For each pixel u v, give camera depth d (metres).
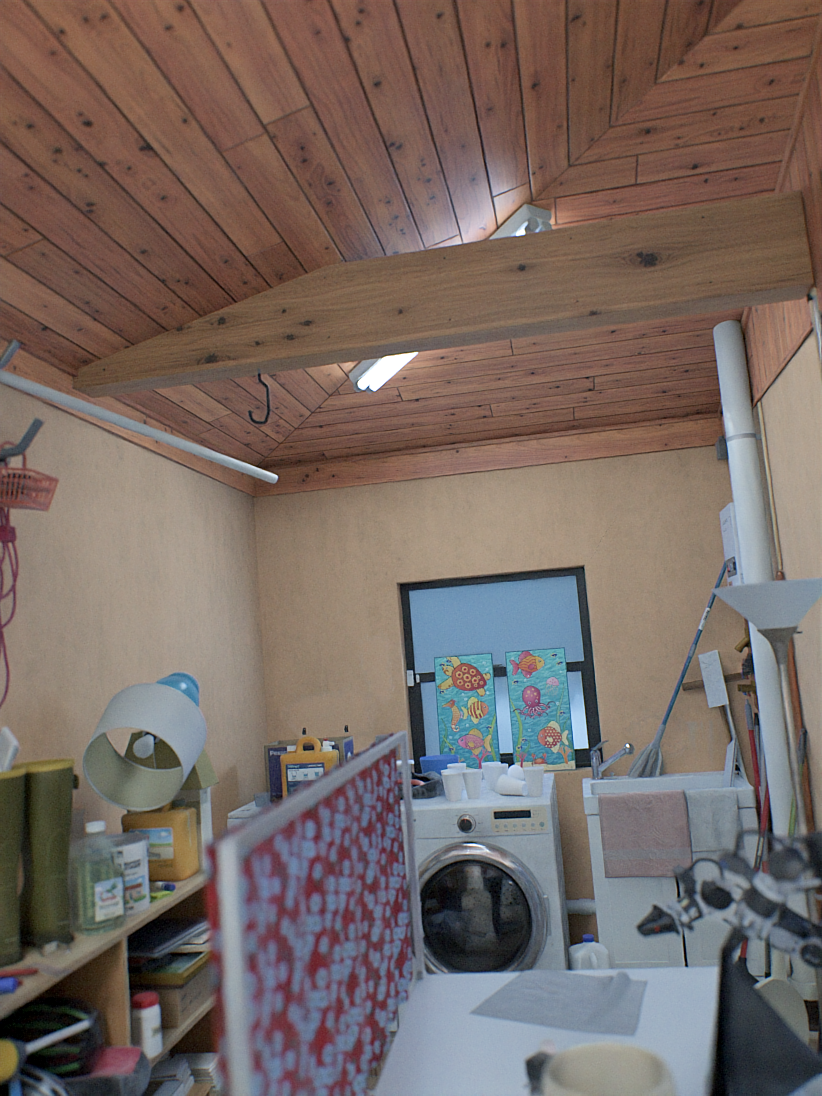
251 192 2.406
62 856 2.215
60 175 2.100
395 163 2.492
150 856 2.786
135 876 2.431
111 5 1.695
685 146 2.750
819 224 2.549
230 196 2.393
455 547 4.560
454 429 4.438
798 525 3.155
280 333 2.928
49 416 2.924
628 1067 1.365
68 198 2.188
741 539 3.561
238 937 1.057
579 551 4.440
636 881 3.740
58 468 2.947
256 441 4.374
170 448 3.775
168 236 2.480
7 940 2.058
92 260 2.472
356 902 1.831
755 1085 1.507
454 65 2.173
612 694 4.341
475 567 4.530
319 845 1.566
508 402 4.201
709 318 3.609
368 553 4.643
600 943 3.734
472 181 2.712
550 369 3.938
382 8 1.920
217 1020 1.053
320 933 1.528
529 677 4.483
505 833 3.511
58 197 2.173
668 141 2.724
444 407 4.228
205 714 3.907
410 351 2.942
